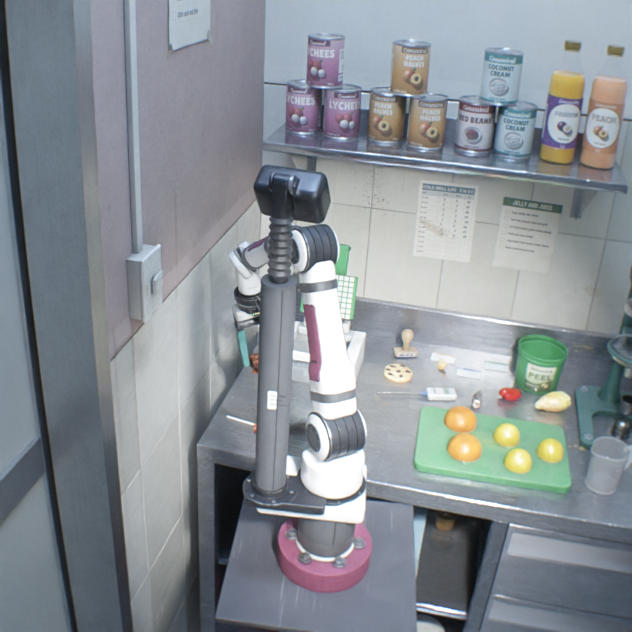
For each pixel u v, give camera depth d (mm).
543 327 1891
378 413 1721
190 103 1452
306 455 1227
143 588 1563
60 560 1418
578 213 1737
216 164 1652
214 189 1662
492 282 1927
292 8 1825
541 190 1798
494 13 1680
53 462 1319
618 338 1612
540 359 1738
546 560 1447
